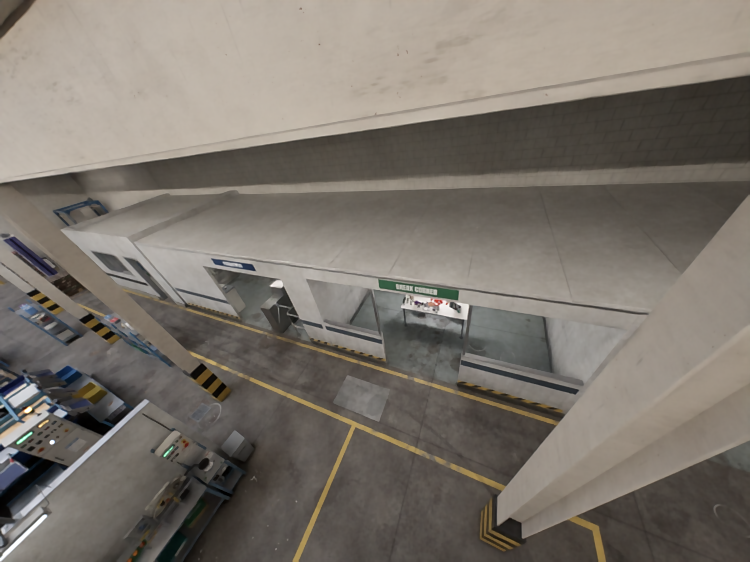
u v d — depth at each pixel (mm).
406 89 615
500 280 3273
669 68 379
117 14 803
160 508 3309
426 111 536
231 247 5652
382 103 656
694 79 373
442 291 3537
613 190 4897
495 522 2549
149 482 3384
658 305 805
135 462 3199
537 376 3851
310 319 5723
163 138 1084
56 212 14703
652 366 791
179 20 735
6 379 6927
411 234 4757
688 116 4189
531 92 453
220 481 3913
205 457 3899
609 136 4719
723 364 724
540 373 3815
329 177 7811
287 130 786
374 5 543
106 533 3021
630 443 1102
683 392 835
